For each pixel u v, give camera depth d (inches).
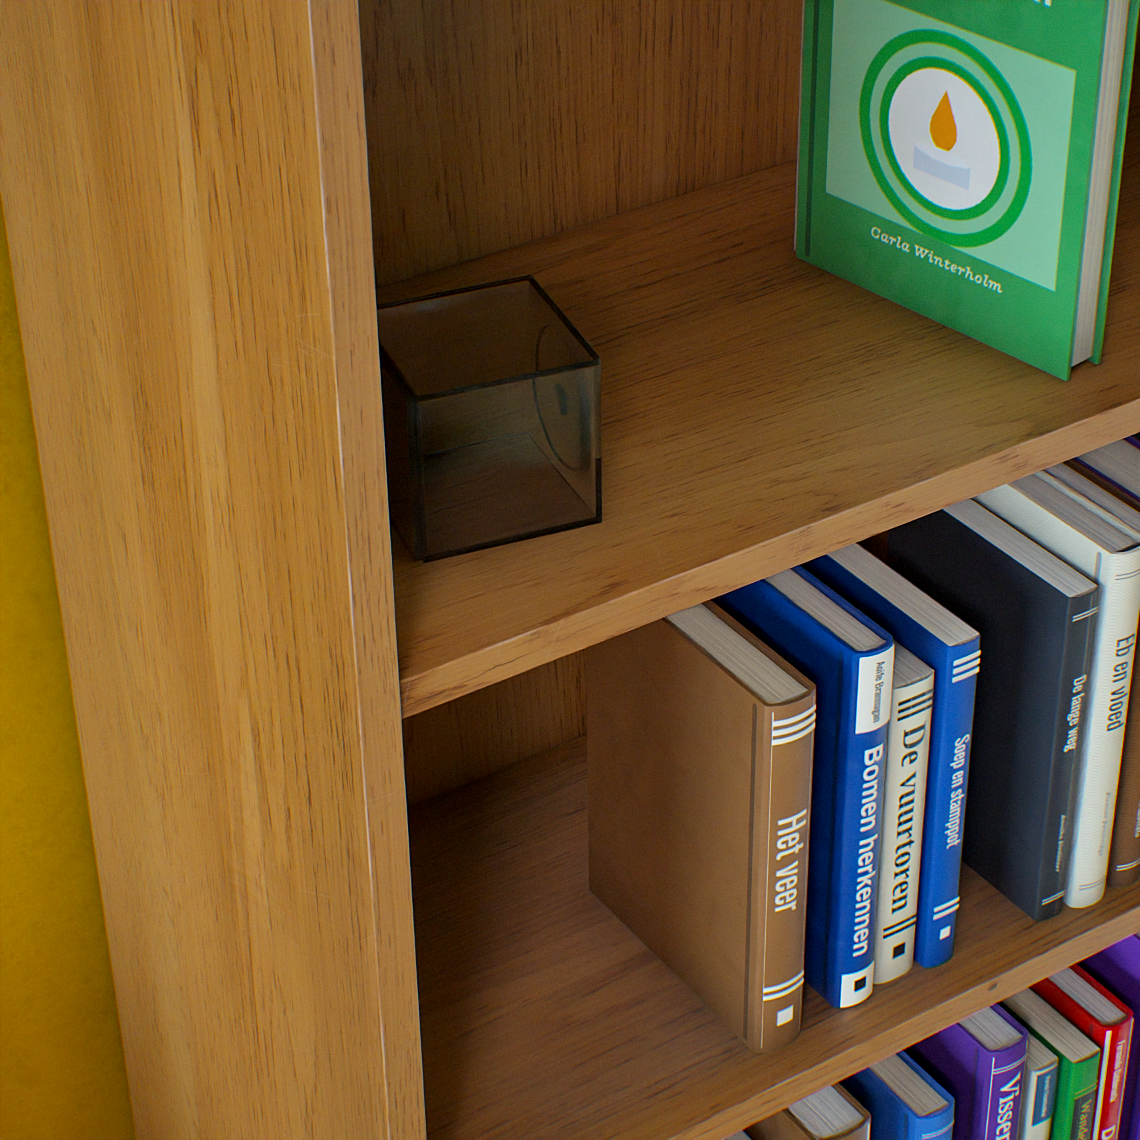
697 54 51.94
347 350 36.39
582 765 58.14
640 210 52.78
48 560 50.57
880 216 48.95
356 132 34.83
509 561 42.71
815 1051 50.89
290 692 41.72
